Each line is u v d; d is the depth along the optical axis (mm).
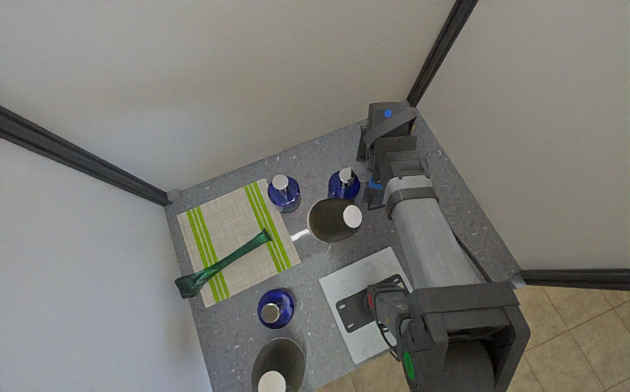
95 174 494
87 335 360
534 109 481
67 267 372
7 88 329
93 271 413
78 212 431
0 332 270
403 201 317
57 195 405
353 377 1378
